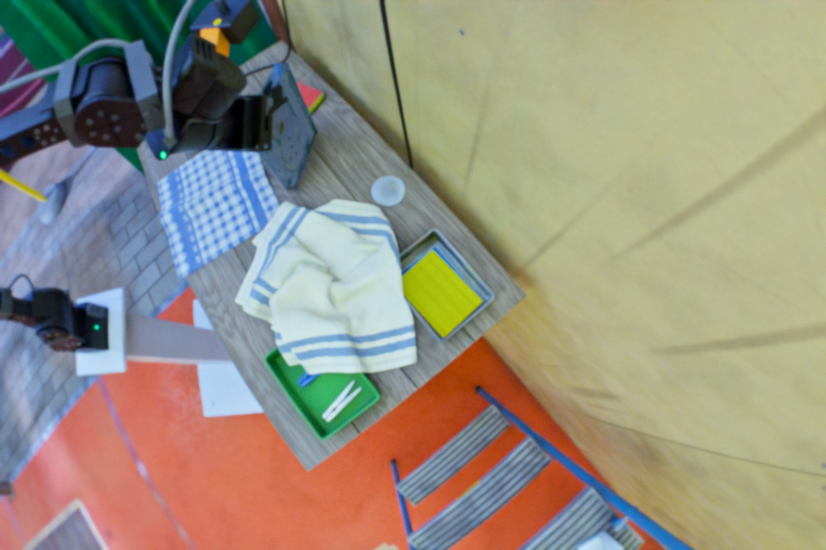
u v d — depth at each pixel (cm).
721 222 19.1
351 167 58.6
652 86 17.8
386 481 112.4
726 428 29.7
